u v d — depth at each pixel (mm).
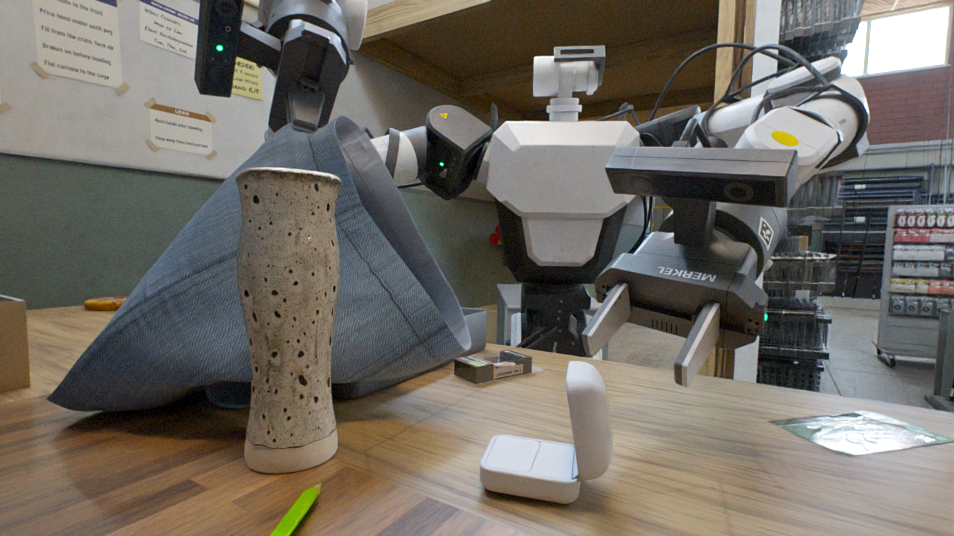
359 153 426
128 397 357
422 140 844
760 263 373
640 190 365
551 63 817
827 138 426
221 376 336
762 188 304
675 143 363
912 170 7510
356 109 2391
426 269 423
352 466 307
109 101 1496
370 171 421
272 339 289
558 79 819
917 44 7445
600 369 553
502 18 2228
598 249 855
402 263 389
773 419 403
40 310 911
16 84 1311
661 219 9480
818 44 1420
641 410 419
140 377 343
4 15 1283
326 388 314
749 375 1443
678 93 3226
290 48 422
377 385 452
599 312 353
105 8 1473
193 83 1708
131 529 236
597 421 256
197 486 278
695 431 374
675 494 279
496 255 3717
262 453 293
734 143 723
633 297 382
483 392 462
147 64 1580
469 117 879
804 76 569
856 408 434
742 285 318
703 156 328
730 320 334
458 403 429
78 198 1450
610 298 360
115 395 357
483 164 876
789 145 412
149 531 235
